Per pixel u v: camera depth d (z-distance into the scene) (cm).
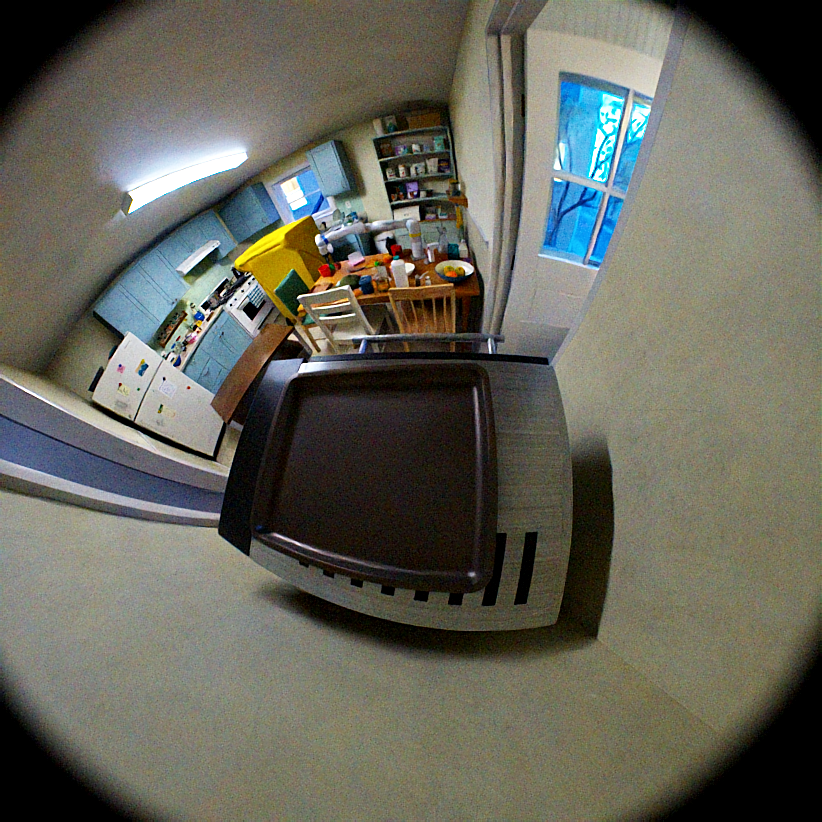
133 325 93.4
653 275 7.8
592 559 15.2
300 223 145.9
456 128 69.7
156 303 114.5
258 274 180.6
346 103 46.8
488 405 17.8
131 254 62.7
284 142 80.4
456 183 109.5
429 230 209.2
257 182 147.6
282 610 15.6
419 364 21.4
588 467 22.4
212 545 23.6
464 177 102.9
